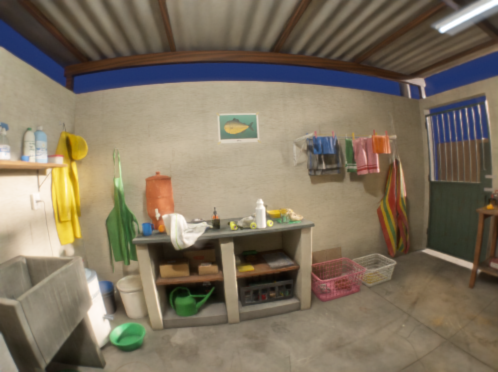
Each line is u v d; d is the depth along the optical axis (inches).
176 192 84.48
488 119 66.16
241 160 88.65
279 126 90.96
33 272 40.78
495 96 60.28
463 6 37.22
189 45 79.51
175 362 50.73
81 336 42.70
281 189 92.20
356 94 97.56
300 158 93.22
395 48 79.38
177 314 68.65
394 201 97.09
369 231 101.89
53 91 58.97
